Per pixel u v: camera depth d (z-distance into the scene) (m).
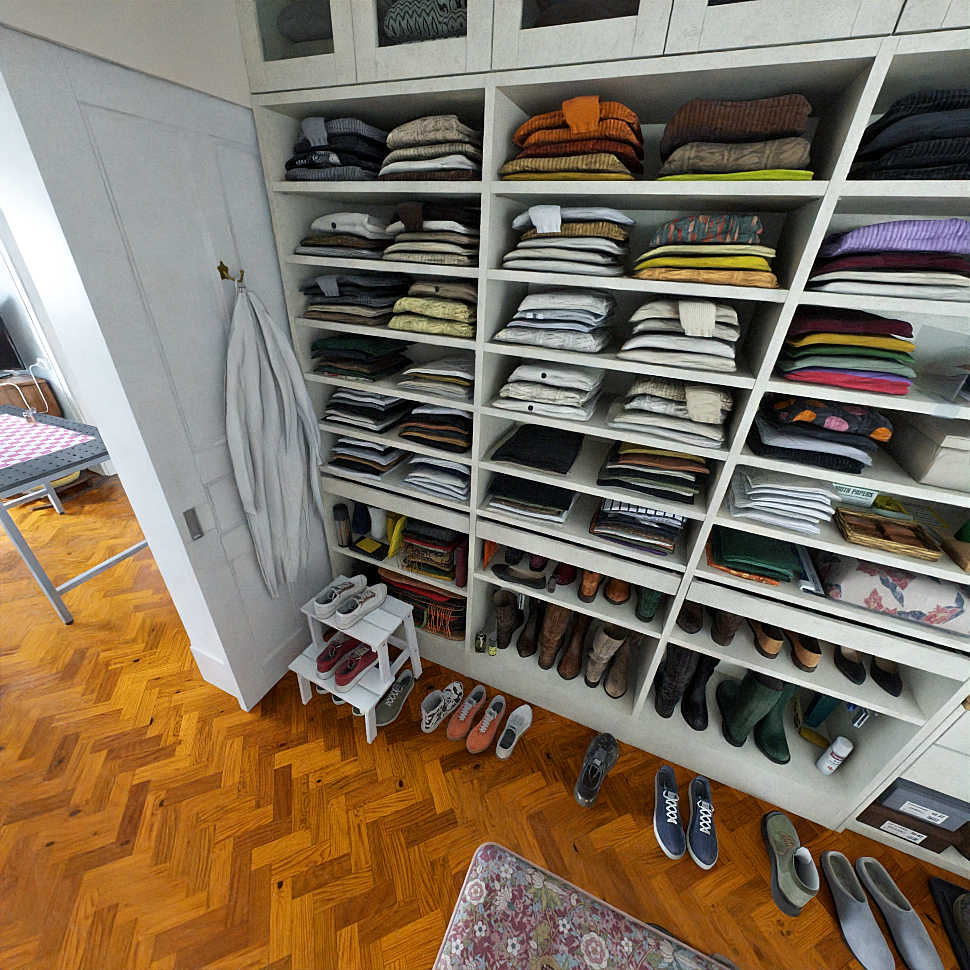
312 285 1.446
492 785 1.645
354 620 1.661
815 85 0.882
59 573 2.534
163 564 1.622
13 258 2.759
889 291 0.883
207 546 1.470
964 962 1.263
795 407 1.071
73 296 1.109
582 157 0.985
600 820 1.560
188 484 1.355
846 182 0.831
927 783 1.329
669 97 0.991
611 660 1.957
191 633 1.819
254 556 1.684
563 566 1.712
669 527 1.350
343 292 1.385
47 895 1.316
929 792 1.389
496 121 1.029
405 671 1.982
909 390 1.011
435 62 1.009
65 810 1.509
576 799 1.605
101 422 1.337
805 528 1.151
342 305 1.432
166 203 1.126
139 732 1.755
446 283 1.306
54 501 2.987
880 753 1.396
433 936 1.278
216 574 1.530
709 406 1.075
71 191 0.946
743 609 1.318
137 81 1.006
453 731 1.778
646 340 1.101
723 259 0.982
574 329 1.253
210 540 1.475
